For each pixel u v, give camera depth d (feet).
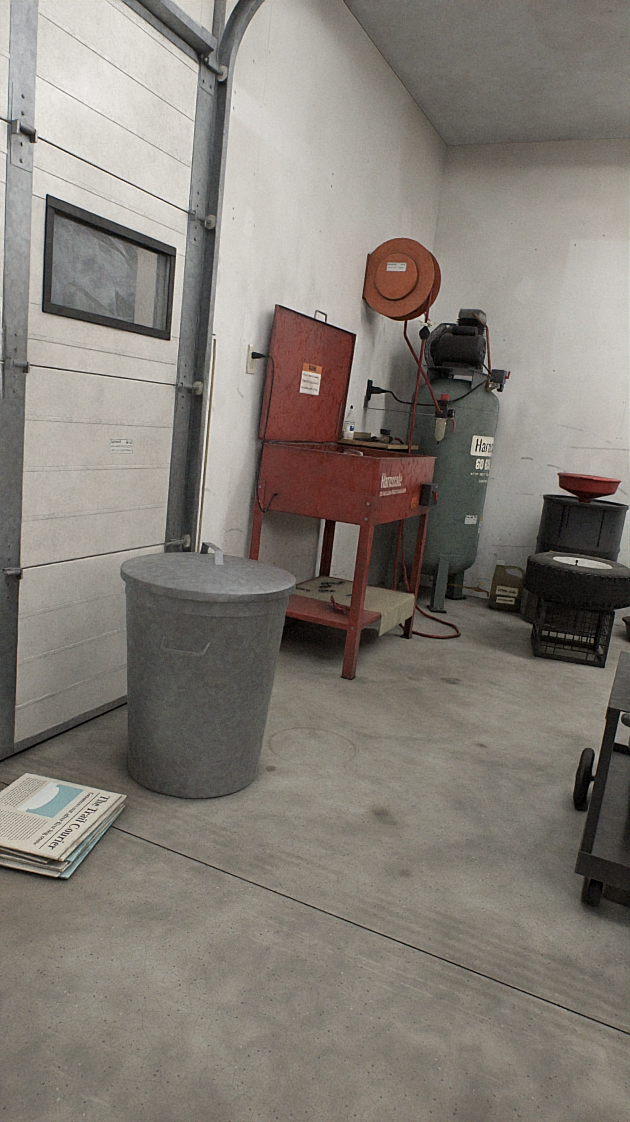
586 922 5.509
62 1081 3.784
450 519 14.078
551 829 6.773
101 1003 4.293
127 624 6.620
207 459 9.309
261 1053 4.079
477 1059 4.197
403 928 5.220
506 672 11.134
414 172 13.762
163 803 6.484
